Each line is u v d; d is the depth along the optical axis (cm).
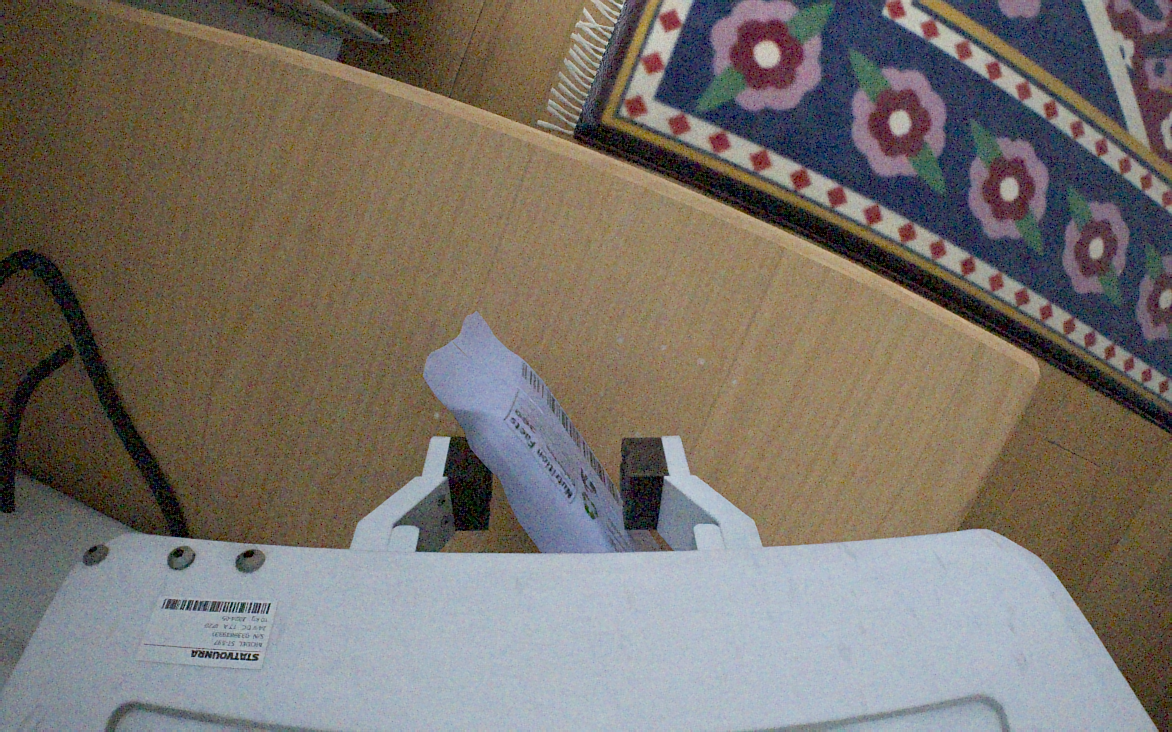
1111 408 99.5
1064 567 110.7
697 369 18.8
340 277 17.9
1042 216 87.9
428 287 18.0
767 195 88.0
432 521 14.4
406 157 16.9
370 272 17.9
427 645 9.7
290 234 17.5
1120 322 93.3
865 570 11.1
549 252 17.7
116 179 16.8
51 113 16.0
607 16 80.7
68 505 18.5
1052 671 8.6
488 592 10.7
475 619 10.2
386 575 10.9
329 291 18.0
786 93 83.3
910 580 10.8
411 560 11.3
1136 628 117.8
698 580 11.0
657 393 19.0
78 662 8.5
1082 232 88.5
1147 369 96.1
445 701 8.9
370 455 19.7
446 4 80.3
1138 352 95.1
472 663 9.5
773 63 82.1
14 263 16.6
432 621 10.1
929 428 19.4
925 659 9.4
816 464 19.8
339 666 9.2
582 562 11.4
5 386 19.0
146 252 17.6
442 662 9.5
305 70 16.0
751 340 18.5
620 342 18.5
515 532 20.5
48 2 14.9
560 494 14.0
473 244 17.6
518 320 18.3
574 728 8.6
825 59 81.7
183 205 17.1
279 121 16.5
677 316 18.3
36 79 15.6
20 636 13.6
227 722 8.3
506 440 13.5
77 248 17.4
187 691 8.5
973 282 91.5
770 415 19.3
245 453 19.7
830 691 9.0
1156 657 121.4
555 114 85.1
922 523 20.6
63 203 17.0
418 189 17.2
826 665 9.4
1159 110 81.6
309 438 19.5
